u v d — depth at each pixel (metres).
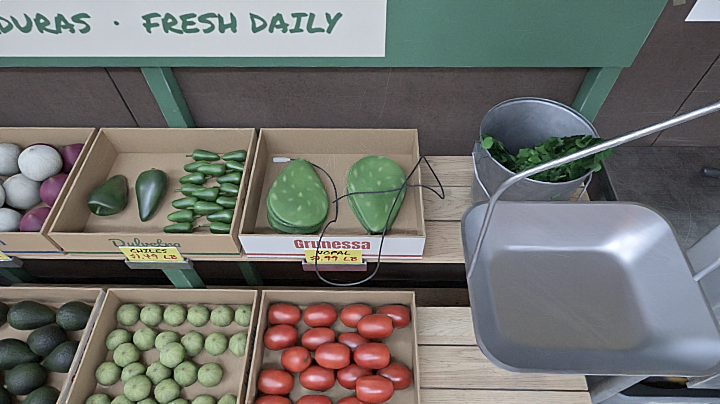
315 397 0.914
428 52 0.801
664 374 0.581
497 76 0.917
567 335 0.685
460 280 1.682
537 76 0.915
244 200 0.909
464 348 1.021
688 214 0.952
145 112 1.017
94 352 0.971
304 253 0.873
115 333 1.005
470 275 0.657
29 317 1.018
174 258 0.891
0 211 0.890
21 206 0.940
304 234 0.898
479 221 0.747
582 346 0.675
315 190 0.943
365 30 0.767
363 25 0.759
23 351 0.982
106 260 1.605
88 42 0.796
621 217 0.747
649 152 1.055
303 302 1.065
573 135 0.799
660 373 0.582
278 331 0.989
